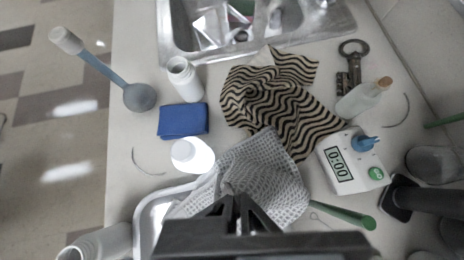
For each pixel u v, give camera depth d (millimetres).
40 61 1590
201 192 250
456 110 260
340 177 244
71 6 1790
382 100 302
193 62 352
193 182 264
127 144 312
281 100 300
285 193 190
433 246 234
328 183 268
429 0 265
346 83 306
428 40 277
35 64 1584
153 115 326
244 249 63
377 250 237
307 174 274
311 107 303
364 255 61
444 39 257
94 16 1719
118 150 310
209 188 241
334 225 250
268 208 181
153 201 263
